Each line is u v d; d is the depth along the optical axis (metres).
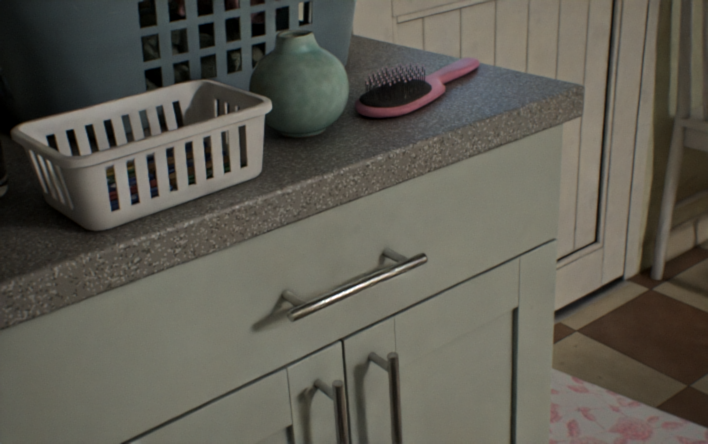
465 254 0.971
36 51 0.846
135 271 0.686
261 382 0.840
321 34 1.032
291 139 0.869
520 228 1.018
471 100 0.947
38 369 0.689
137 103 0.797
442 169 0.905
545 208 1.036
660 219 2.283
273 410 0.861
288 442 0.900
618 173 2.172
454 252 0.958
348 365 0.908
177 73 0.939
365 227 0.862
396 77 0.966
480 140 0.890
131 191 0.731
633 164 2.203
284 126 0.847
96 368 0.721
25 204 0.756
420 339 0.968
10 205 0.757
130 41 0.873
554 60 1.912
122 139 0.794
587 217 2.180
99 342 0.715
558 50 1.908
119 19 0.855
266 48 0.988
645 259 2.381
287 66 0.828
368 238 0.869
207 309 0.772
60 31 0.833
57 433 0.717
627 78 2.069
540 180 1.013
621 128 2.119
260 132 0.758
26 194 0.778
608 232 2.227
